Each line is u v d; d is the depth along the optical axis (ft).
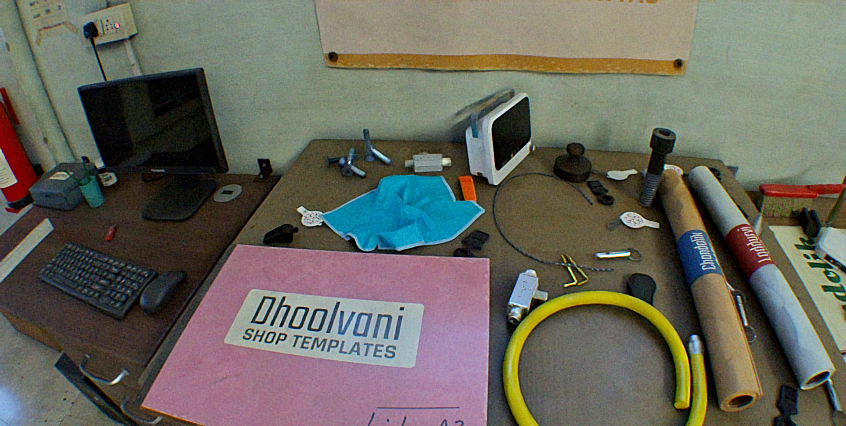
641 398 1.272
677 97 2.424
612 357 1.431
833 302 1.685
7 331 4.827
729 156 2.562
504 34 2.428
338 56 2.708
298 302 1.700
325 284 1.781
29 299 2.251
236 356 1.476
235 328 1.590
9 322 4.752
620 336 1.503
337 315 1.636
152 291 2.169
